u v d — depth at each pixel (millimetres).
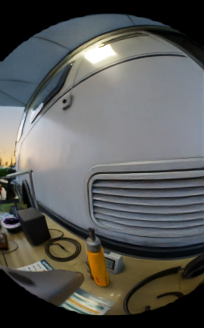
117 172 252
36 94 1131
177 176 176
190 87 146
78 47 485
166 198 195
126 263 147
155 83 205
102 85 305
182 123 179
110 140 278
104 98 296
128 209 233
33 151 652
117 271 115
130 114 248
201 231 120
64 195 383
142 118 232
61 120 425
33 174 632
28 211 215
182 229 158
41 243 177
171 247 165
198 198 149
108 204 267
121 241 246
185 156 178
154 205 200
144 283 66
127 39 235
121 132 261
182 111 175
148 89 218
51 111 517
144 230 207
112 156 273
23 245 124
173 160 186
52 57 513
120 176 243
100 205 274
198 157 159
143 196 213
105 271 83
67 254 166
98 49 366
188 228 150
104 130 289
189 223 150
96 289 62
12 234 138
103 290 60
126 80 254
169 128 197
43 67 634
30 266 62
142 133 232
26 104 1373
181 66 138
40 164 538
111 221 264
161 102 203
